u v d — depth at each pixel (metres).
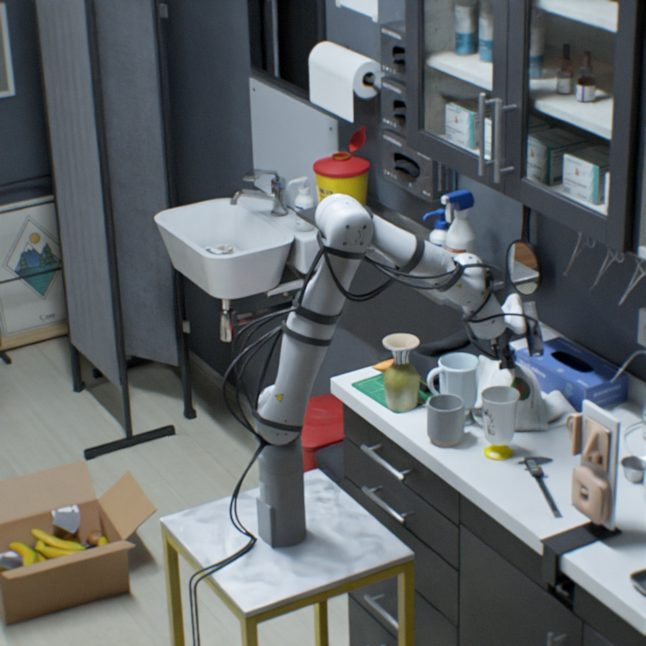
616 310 3.502
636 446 3.316
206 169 5.277
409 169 3.971
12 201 5.962
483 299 3.204
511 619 3.224
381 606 3.739
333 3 4.279
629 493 3.149
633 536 3.008
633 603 2.813
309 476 3.493
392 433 3.442
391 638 3.732
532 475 3.206
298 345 3.047
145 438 5.225
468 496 3.218
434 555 3.449
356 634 3.898
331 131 4.457
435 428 3.319
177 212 4.795
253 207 4.799
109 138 5.072
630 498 3.132
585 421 2.950
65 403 5.509
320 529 3.297
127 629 4.303
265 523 3.234
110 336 5.110
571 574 2.951
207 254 4.472
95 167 4.866
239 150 5.017
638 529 3.030
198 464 5.098
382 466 3.571
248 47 4.791
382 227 3.062
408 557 3.202
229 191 5.157
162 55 4.841
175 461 5.120
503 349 3.316
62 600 4.379
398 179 4.045
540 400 3.422
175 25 5.224
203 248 4.847
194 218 4.825
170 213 4.784
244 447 5.189
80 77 4.799
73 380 5.567
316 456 4.375
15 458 5.171
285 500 3.194
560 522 3.061
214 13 4.943
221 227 4.866
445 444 3.337
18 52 5.766
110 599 4.433
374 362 4.555
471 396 3.390
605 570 2.909
